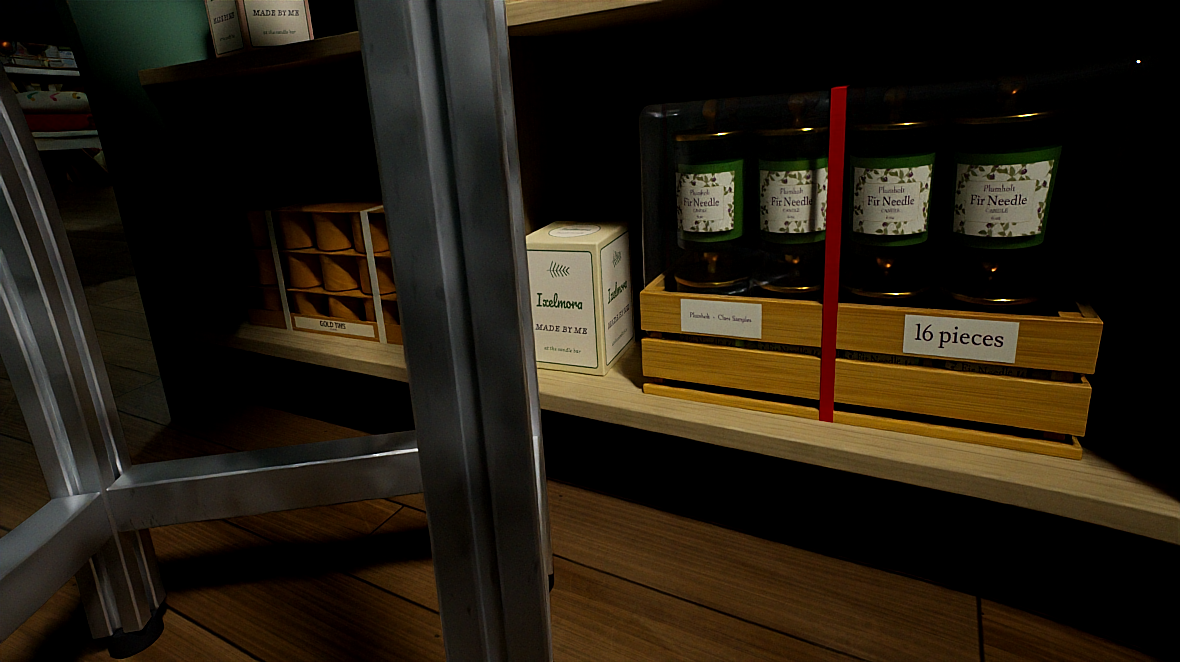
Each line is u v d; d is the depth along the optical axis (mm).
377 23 191
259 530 744
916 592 563
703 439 599
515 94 751
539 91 793
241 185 1082
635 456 705
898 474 516
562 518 705
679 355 628
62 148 4667
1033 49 603
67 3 871
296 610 619
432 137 207
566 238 698
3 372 1333
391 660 553
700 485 672
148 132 952
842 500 597
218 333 988
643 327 639
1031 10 598
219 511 560
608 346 710
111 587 572
